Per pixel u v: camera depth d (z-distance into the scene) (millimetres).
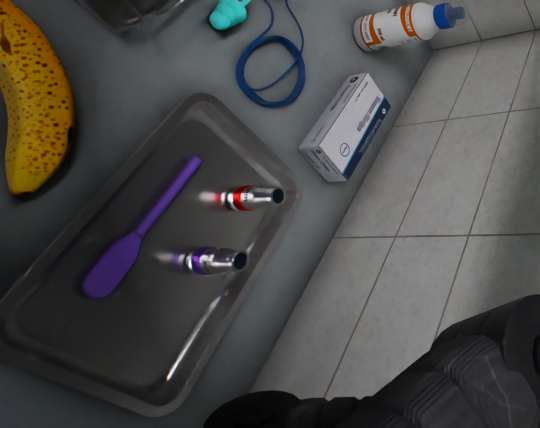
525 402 59
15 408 358
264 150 544
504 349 61
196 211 489
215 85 523
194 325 475
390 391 56
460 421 53
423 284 534
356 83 676
